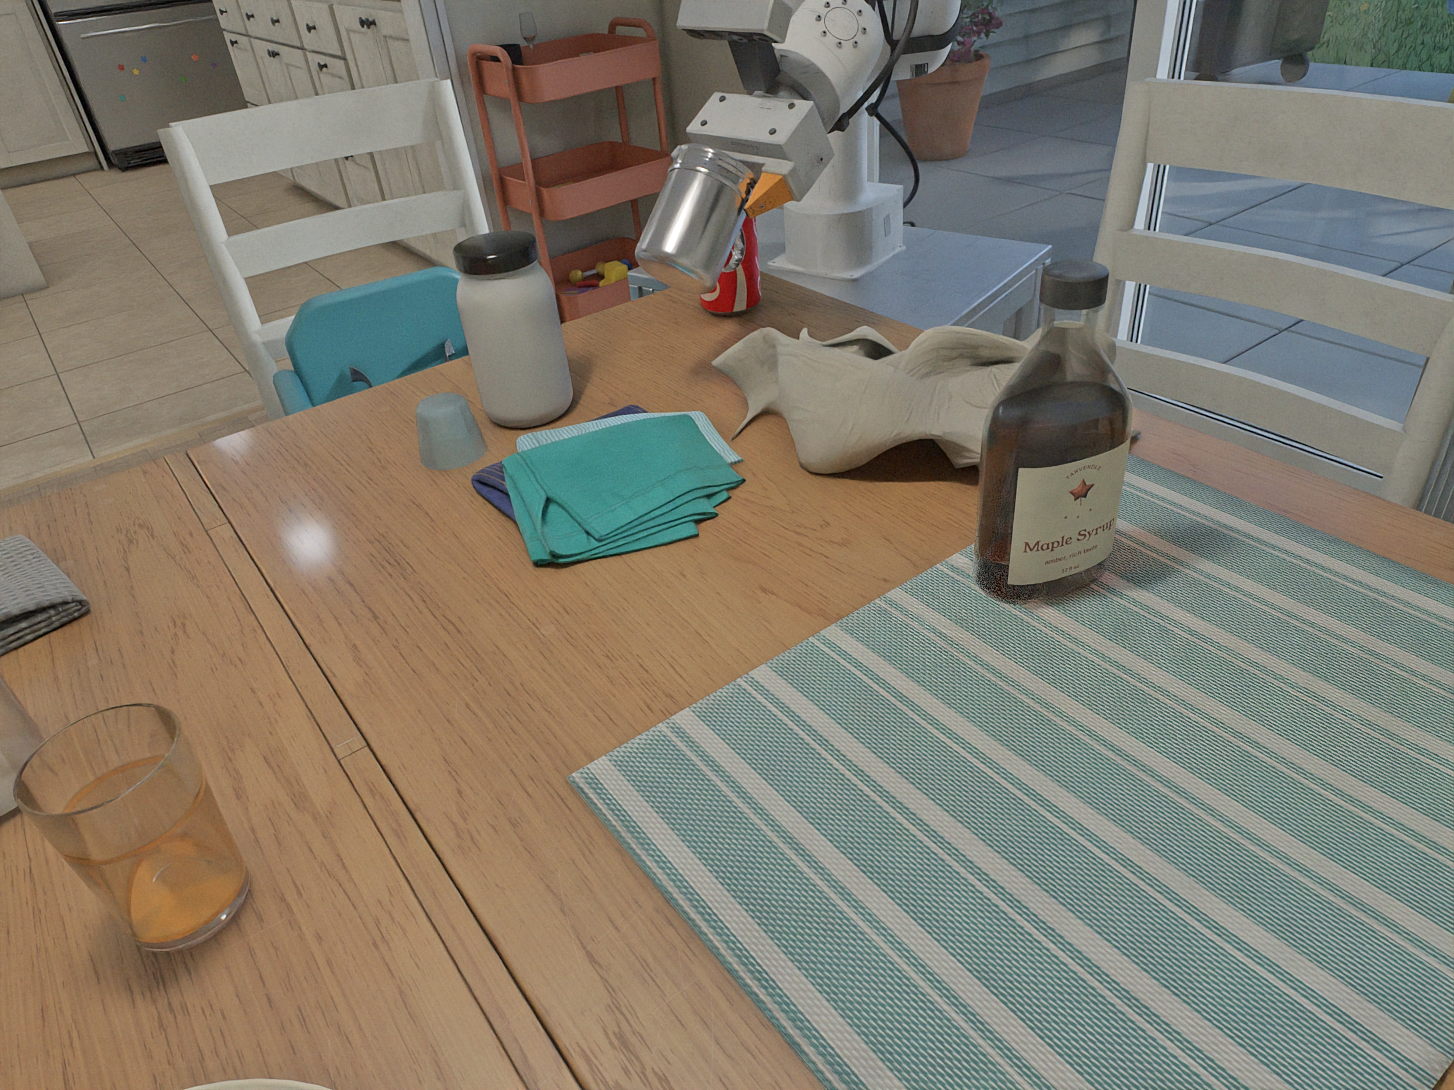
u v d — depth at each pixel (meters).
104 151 5.561
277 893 0.457
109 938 0.444
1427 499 1.580
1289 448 1.939
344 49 3.274
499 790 0.498
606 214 3.051
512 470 0.683
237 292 1.297
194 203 1.241
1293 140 0.897
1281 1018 0.369
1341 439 0.926
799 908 0.424
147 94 5.312
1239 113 0.919
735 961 0.406
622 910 0.434
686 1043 0.383
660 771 0.495
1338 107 0.859
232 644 0.614
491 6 2.598
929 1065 0.365
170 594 0.665
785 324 0.961
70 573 0.697
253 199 4.682
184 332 3.272
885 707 0.520
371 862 0.467
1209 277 0.985
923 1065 0.366
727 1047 0.380
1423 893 0.406
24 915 0.458
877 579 0.615
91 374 3.035
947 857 0.441
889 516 0.672
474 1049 0.388
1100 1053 0.365
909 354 0.726
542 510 0.673
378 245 3.903
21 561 0.689
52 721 0.569
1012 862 0.436
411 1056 0.388
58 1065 0.397
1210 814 0.448
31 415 2.816
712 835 0.460
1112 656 0.539
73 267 3.998
